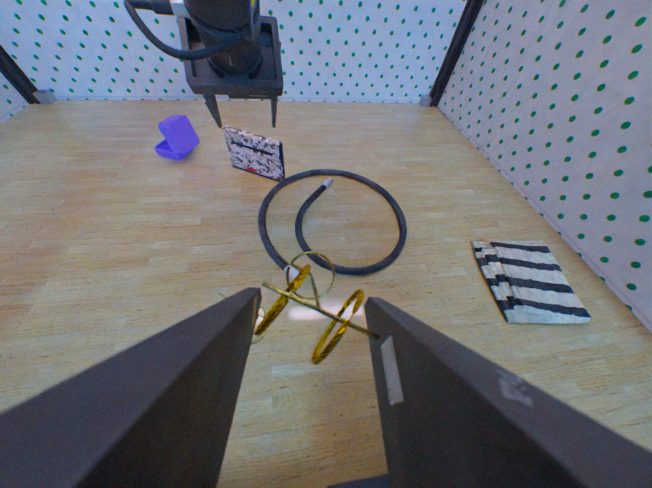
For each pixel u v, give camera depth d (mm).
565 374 282
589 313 335
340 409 247
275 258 344
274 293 324
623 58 331
